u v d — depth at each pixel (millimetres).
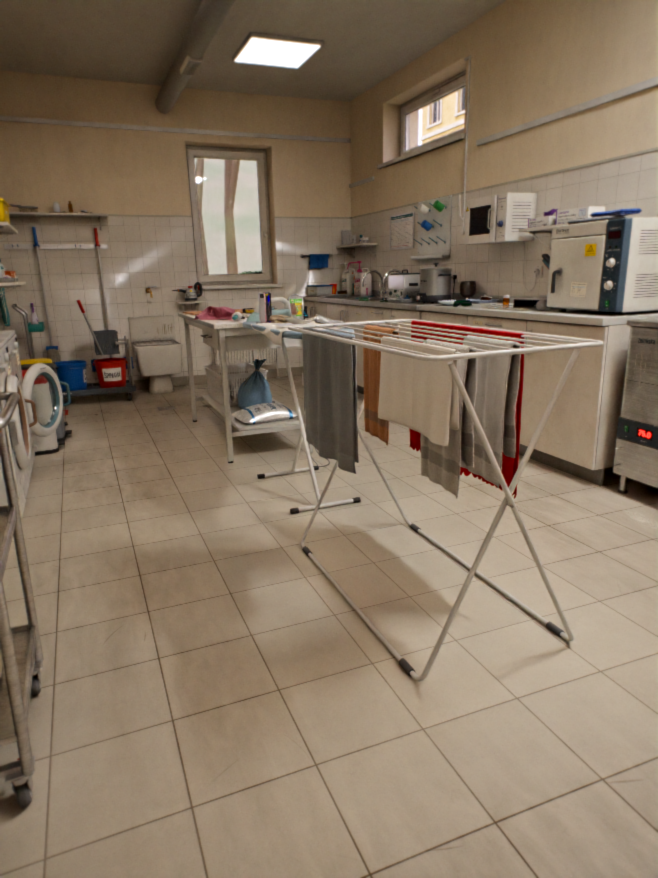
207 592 2325
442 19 4591
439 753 1530
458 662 1875
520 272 4484
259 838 1318
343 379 2063
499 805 1382
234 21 4520
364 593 2286
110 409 5597
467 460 1766
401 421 1886
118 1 4171
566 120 3931
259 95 6335
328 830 1331
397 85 5747
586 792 1413
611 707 1676
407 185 5788
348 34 4815
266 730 1620
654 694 1724
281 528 2887
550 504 3094
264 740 1586
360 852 1281
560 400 3434
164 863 1271
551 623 2027
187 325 4829
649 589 2271
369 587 2328
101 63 5347
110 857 1289
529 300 4095
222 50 5087
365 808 1382
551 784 1435
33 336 6077
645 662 1860
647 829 1322
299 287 6966
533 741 1562
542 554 2561
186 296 6393
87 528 2952
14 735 1354
